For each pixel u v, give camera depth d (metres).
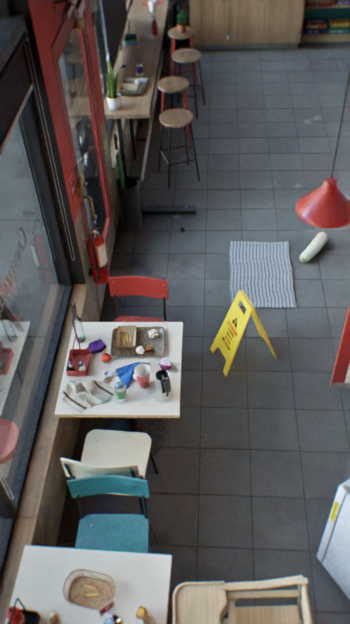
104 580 2.694
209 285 5.061
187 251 5.379
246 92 7.423
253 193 5.945
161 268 5.237
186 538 3.564
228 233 5.529
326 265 5.166
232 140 6.655
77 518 3.682
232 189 6.015
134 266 5.271
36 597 2.656
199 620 2.561
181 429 4.090
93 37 4.471
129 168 6.359
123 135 5.960
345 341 3.827
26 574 2.728
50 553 2.790
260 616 2.727
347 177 6.062
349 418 4.089
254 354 4.519
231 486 3.782
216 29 8.054
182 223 5.664
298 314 4.782
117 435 3.549
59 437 3.608
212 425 4.101
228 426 4.089
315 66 7.834
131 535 3.124
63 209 3.827
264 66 7.903
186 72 7.886
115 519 3.189
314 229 5.513
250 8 7.838
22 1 2.929
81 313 4.093
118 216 5.708
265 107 7.138
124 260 5.333
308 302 4.870
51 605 2.630
